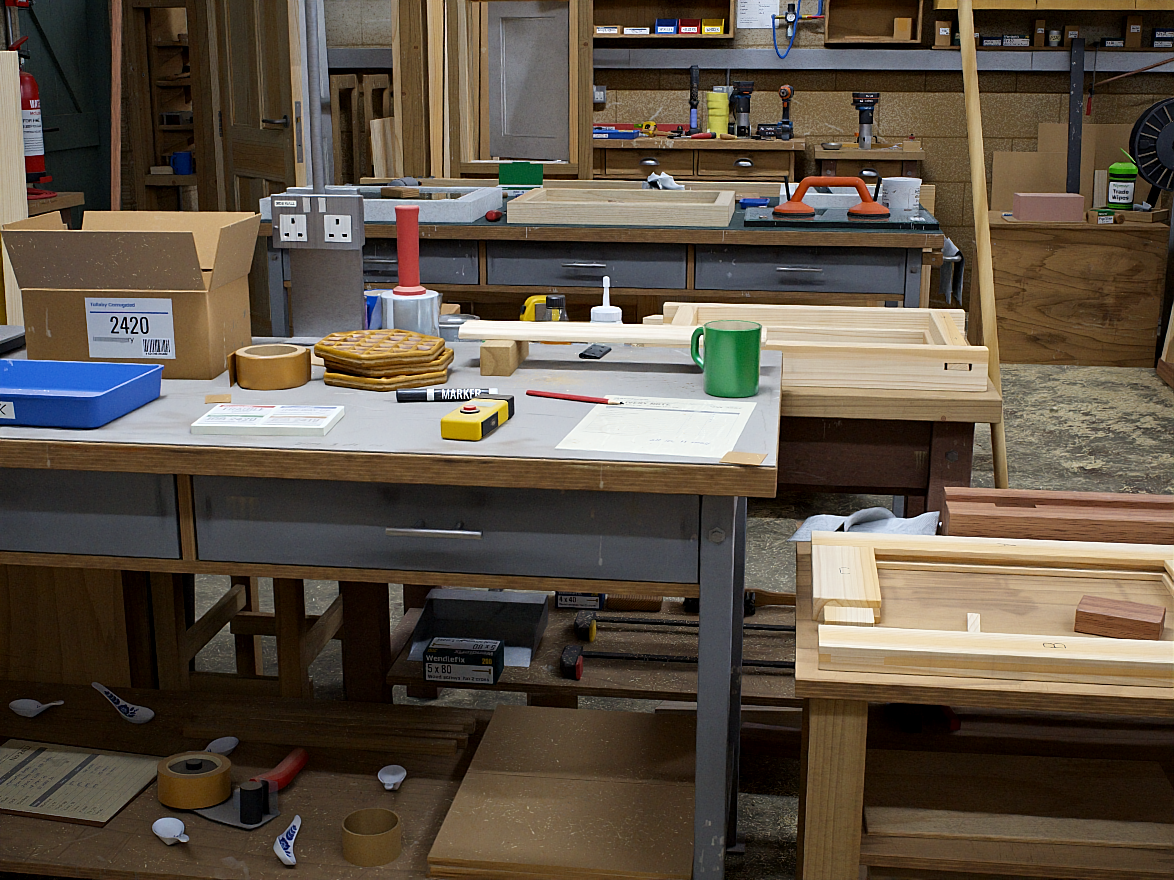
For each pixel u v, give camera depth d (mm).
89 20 6264
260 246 6247
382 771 2331
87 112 6259
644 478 1765
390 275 4172
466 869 2034
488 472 1789
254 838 2152
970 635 1760
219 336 2216
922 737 2101
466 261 4133
